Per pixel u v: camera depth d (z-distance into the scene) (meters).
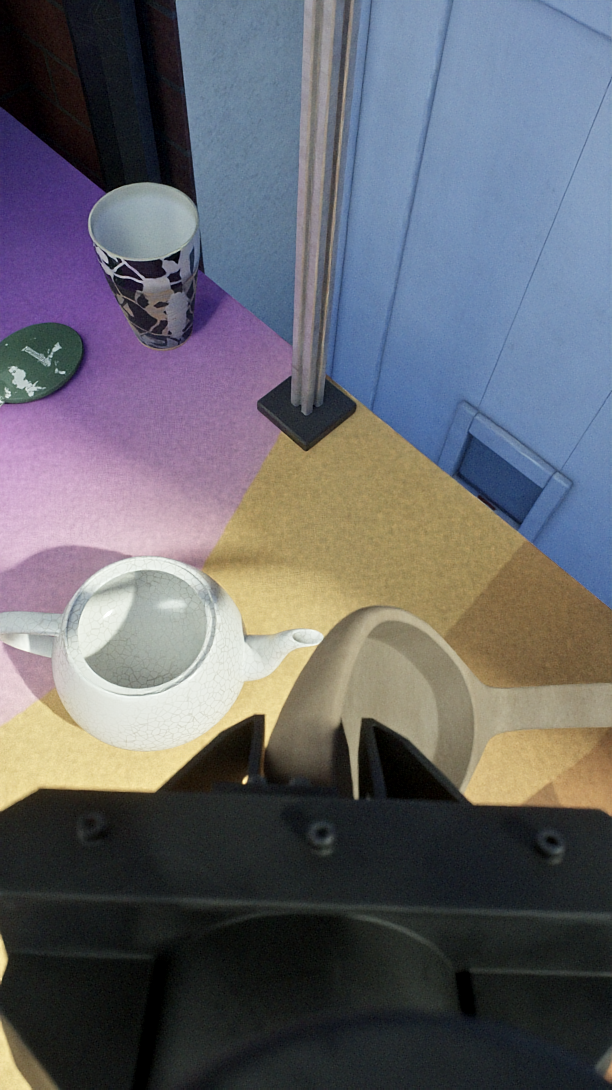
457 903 0.116
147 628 0.544
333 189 0.439
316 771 0.172
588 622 0.564
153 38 0.777
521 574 0.579
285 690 0.534
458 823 0.128
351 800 0.132
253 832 0.125
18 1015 0.130
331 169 0.429
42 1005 0.131
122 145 0.811
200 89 0.820
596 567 1.239
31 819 0.126
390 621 0.214
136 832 0.125
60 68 0.947
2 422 0.624
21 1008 0.131
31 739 0.513
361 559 0.580
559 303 0.941
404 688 0.238
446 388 1.217
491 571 0.579
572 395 1.027
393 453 0.623
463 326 1.094
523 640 0.556
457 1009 0.133
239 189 0.975
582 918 0.115
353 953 0.125
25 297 0.683
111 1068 0.124
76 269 0.700
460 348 1.129
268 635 0.498
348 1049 0.057
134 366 0.653
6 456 0.610
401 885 0.118
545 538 1.290
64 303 0.682
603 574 1.238
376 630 0.219
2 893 0.115
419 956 0.131
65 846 0.122
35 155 0.766
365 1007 0.118
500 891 0.118
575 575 1.297
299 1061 0.056
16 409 0.630
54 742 0.513
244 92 0.870
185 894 0.116
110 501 0.595
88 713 0.461
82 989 0.134
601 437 1.039
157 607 0.549
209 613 0.474
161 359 0.658
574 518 1.198
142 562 0.488
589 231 0.844
